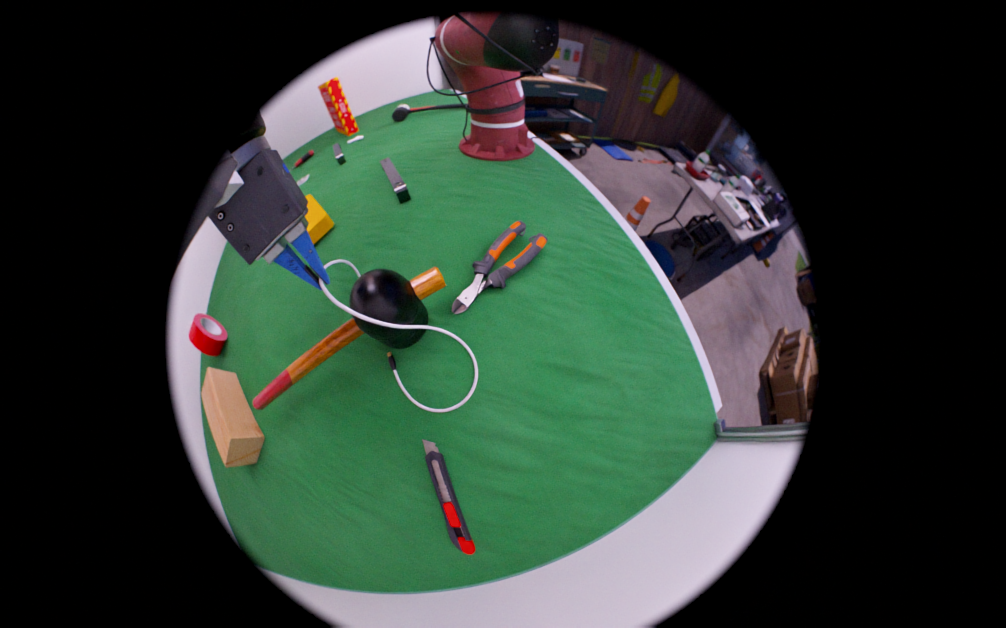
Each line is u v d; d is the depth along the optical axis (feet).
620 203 5.132
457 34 0.354
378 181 1.408
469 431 0.918
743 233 2.024
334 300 0.599
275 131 1.438
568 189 1.341
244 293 1.154
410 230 1.223
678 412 0.915
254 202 0.264
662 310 1.078
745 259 4.958
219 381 0.724
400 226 1.236
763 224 2.178
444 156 1.479
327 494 0.795
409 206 1.290
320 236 1.203
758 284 4.644
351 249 1.199
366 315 0.706
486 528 0.786
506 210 1.261
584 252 1.174
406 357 1.007
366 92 1.869
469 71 0.745
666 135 6.064
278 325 1.060
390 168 1.275
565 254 1.166
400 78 1.886
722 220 2.168
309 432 0.887
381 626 0.338
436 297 1.091
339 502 0.788
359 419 0.921
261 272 1.203
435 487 0.817
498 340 1.029
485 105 1.036
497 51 0.410
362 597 0.544
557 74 3.282
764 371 3.465
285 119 1.378
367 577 0.644
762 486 0.303
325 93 1.139
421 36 1.132
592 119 4.446
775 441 0.402
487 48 0.400
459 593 0.627
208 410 0.592
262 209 0.294
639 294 1.104
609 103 4.626
